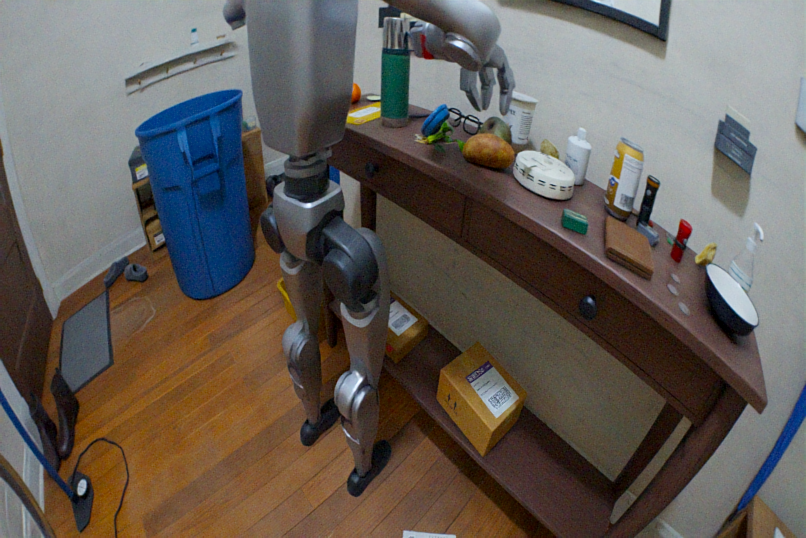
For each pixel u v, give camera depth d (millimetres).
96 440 892
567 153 606
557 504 740
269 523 869
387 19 664
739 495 433
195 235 1359
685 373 356
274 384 1248
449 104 941
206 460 979
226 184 1390
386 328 736
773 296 331
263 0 396
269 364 1315
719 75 336
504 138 627
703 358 300
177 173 1187
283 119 484
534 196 546
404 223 1287
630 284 381
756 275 369
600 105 600
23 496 336
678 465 374
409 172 719
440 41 411
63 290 1453
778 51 178
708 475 535
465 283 1138
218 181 1355
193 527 802
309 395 974
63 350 1162
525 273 570
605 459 853
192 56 1720
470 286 1124
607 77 561
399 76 721
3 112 653
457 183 581
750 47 243
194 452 990
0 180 697
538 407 1036
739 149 325
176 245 1380
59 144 1165
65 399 867
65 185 1294
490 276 1042
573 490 761
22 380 745
